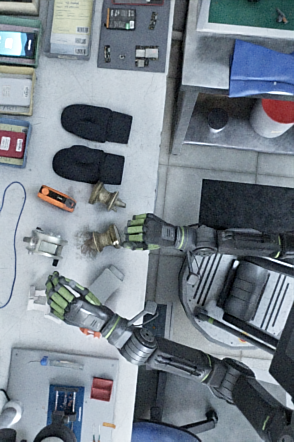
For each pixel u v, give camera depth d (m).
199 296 1.526
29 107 0.971
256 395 0.765
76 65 0.982
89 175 0.944
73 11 0.985
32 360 0.923
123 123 0.954
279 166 1.815
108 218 0.956
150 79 0.978
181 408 1.746
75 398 0.906
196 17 0.984
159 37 0.976
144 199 0.958
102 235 0.907
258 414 0.732
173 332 1.769
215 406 1.745
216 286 1.530
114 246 0.900
